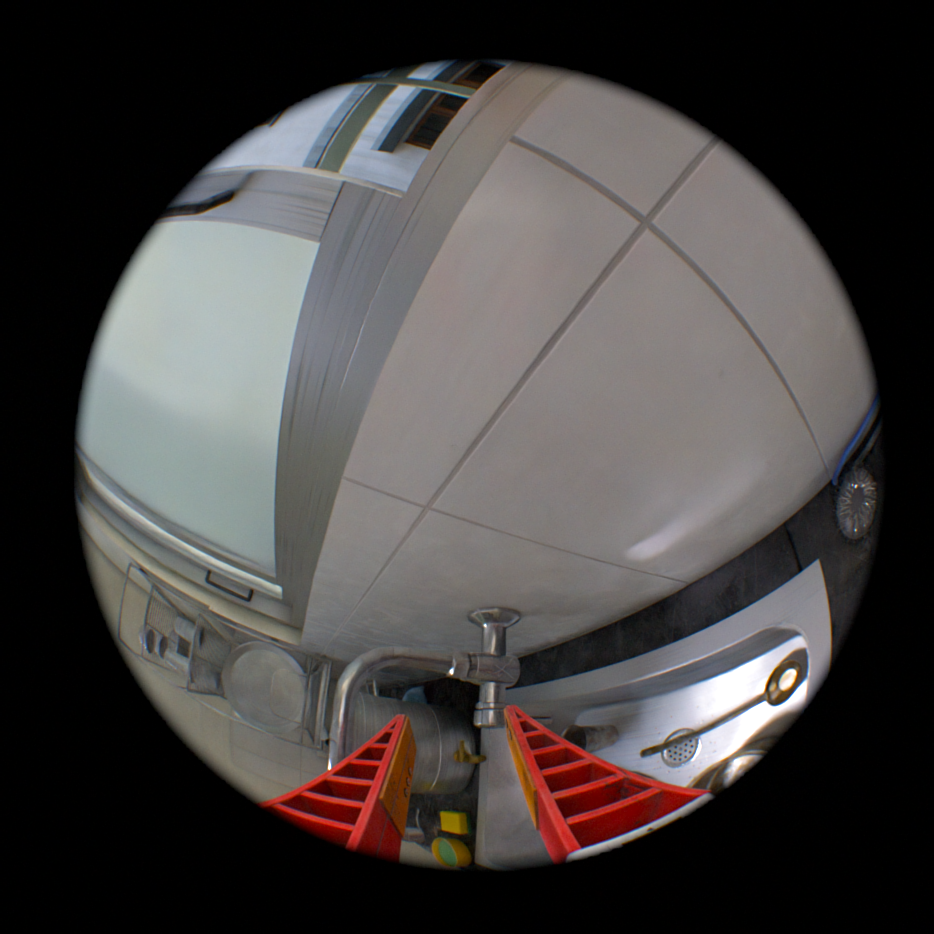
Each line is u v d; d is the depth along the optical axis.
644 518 0.233
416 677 0.819
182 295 0.162
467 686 0.665
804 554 0.207
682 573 0.306
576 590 0.325
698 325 0.126
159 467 0.312
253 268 0.161
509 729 0.104
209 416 0.252
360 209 0.136
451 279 0.122
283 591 0.631
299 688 0.690
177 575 0.592
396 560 0.288
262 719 0.586
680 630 0.314
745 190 0.069
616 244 0.106
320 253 0.153
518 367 0.151
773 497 0.214
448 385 0.159
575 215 0.100
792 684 0.229
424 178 0.122
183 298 0.164
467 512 0.231
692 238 0.097
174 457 0.296
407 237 0.146
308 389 0.223
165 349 0.194
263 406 0.246
